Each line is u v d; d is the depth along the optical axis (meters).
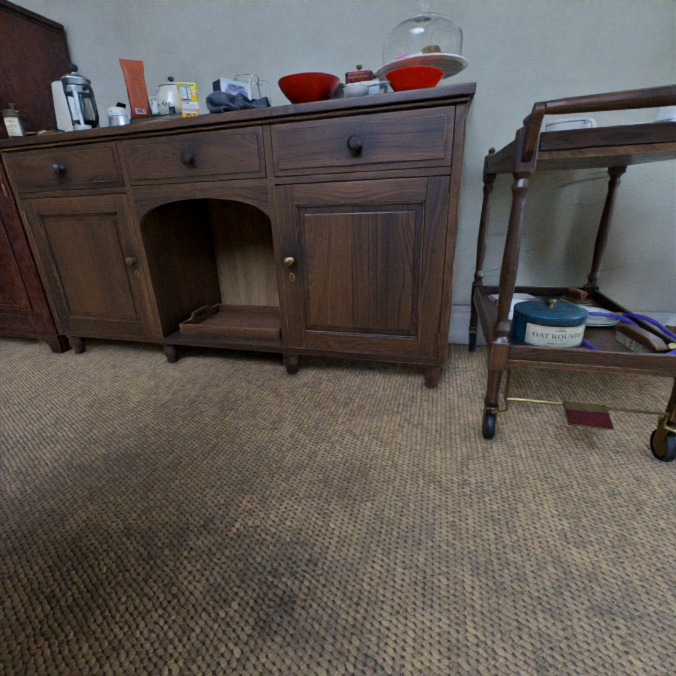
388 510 0.782
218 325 1.458
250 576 0.657
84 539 0.743
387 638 0.557
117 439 1.058
